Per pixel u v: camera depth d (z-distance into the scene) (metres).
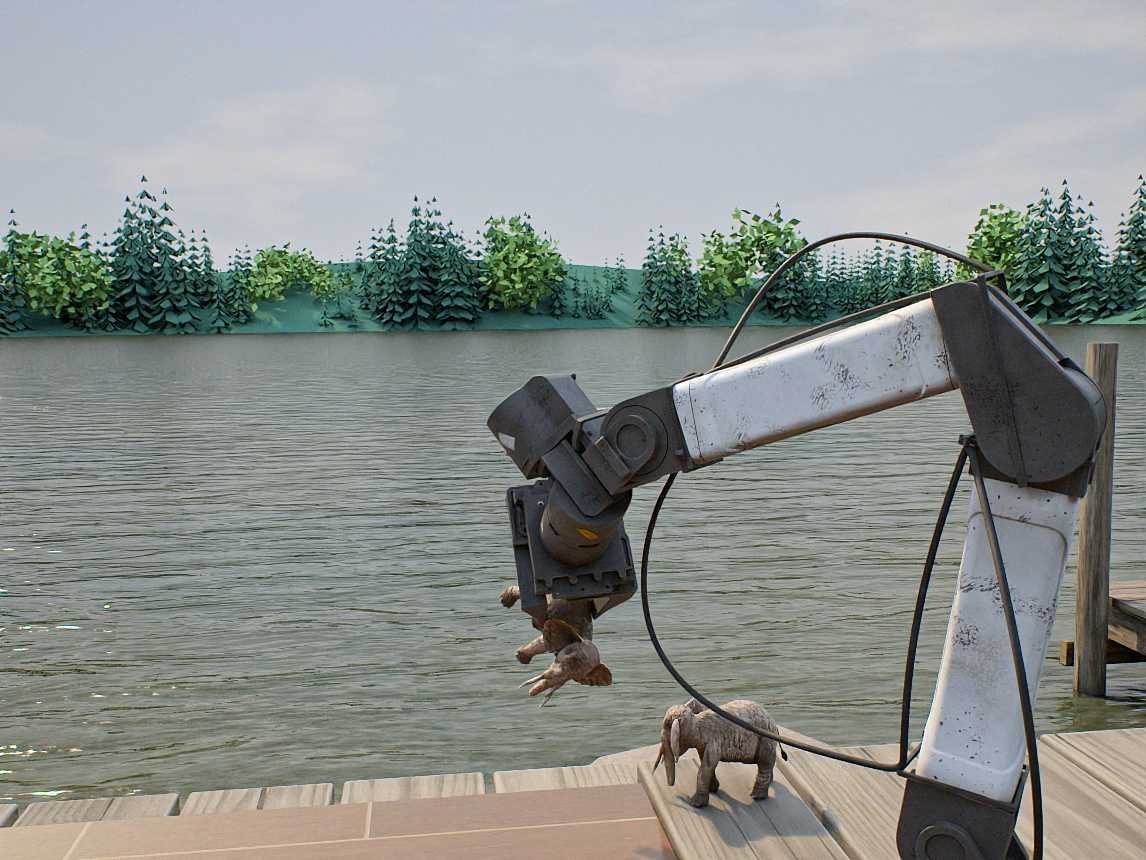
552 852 0.875
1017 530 0.617
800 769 1.038
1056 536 0.607
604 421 0.740
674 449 0.715
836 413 0.668
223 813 0.952
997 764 0.634
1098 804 0.956
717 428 0.702
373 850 0.882
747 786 1.003
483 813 0.945
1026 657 0.625
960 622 0.642
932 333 0.625
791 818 0.938
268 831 0.917
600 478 0.737
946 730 0.649
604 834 0.904
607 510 0.764
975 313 0.600
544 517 0.826
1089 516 3.582
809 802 0.988
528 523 0.861
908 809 0.659
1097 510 3.567
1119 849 0.875
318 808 0.959
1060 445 0.585
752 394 0.693
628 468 0.725
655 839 0.894
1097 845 0.882
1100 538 3.573
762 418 0.691
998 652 0.633
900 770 0.654
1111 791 0.981
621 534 0.885
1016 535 0.618
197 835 0.911
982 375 0.602
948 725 0.649
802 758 1.064
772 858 0.869
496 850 0.879
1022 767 0.676
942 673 0.653
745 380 0.694
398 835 0.907
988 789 0.634
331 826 0.925
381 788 1.009
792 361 0.678
